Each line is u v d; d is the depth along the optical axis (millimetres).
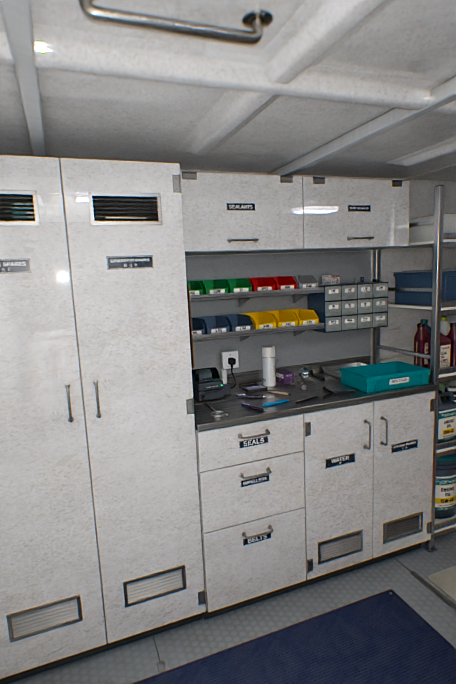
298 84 1076
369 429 1936
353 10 768
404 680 1555
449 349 2187
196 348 2134
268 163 1968
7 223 1366
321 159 1759
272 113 1349
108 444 1571
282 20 852
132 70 943
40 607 1556
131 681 1601
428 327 2421
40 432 1482
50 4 770
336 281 2283
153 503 1661
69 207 1425
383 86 1156
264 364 2158
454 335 2205
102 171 1447
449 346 2184
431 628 1772
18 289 1402
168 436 1649
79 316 1479
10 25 751
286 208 1900
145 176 1498
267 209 1868
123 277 1515
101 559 1616
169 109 1279
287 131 1529
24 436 1465
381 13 843
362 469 1995
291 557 1914
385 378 1997
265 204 1862
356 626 1799
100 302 1498
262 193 1851
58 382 1482
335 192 1977
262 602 1956
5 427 1440
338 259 2359
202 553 1785
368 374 2231
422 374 2066
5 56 859
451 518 2363
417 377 2065
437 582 2028
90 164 1431
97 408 1506
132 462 1611
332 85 1108
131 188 1487
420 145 1784
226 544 1788
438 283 2054
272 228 1888
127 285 1523
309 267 2302
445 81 1170
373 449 2007
